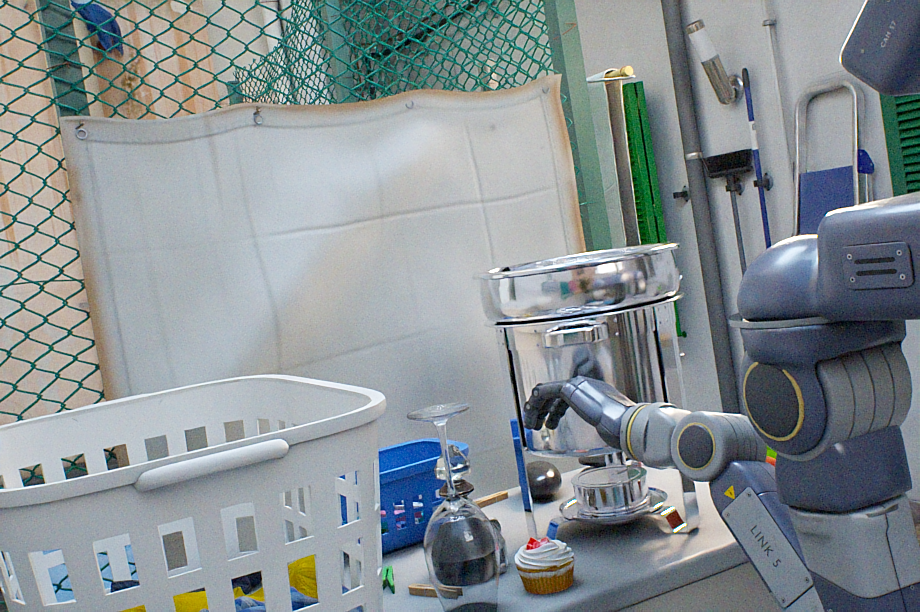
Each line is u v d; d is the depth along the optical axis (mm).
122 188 1474
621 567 1192
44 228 5602
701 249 4558
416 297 1656
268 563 923
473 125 1711
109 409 1365
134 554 868
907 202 679
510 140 1742
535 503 1522
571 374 1239
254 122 1570
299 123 1593
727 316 4619
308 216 1563
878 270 687
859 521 775
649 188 4693
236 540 1404
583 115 1830
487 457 1699
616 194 1961
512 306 1254
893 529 785
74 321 5660
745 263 4403
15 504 834
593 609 1124
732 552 1212
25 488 832
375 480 1030
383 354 1635
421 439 1553
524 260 1749
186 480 882
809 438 774
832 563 793
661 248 1242
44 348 5589
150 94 5865
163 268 1497
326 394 1187
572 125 1827
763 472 920
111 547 1344
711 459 932
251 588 1324
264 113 1576
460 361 1675
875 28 860
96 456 1351
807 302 758
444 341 1665
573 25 1824
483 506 1546
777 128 4160
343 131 1608
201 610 1099
